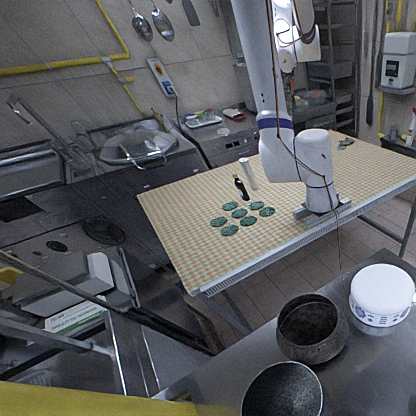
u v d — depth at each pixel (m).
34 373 0.573
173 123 1.882
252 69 0.656
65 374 0.571
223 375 0.548
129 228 1.611
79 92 1.494
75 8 1.302
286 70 0.985
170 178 1.572
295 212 1.012
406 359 0.549
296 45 0.922
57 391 0.289
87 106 1.551
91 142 1.580
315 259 2.116
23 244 1.328
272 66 0.658
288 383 0.505
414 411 0.479
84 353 0.602
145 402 0.408
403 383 0.515
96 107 1.578
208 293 0.832
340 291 0.692
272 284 1.949
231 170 1.422
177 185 1.332
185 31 1.609
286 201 1.154
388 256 0.777
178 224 1.075
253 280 1.990
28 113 1.425
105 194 1.413
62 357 0.602
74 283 0.702
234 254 0.918
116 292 0.766
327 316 0.620
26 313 0.682
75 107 1.523
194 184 1.328
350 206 1.086
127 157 1.421
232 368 0.558
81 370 0.576
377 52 1.934
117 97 1.608
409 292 0.557
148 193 1.288
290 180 0.889
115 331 0.580
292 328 0.602
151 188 1.541
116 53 1.487
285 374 0.493
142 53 1.553
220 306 0.958
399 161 1.376
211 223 1.050
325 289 0.700
